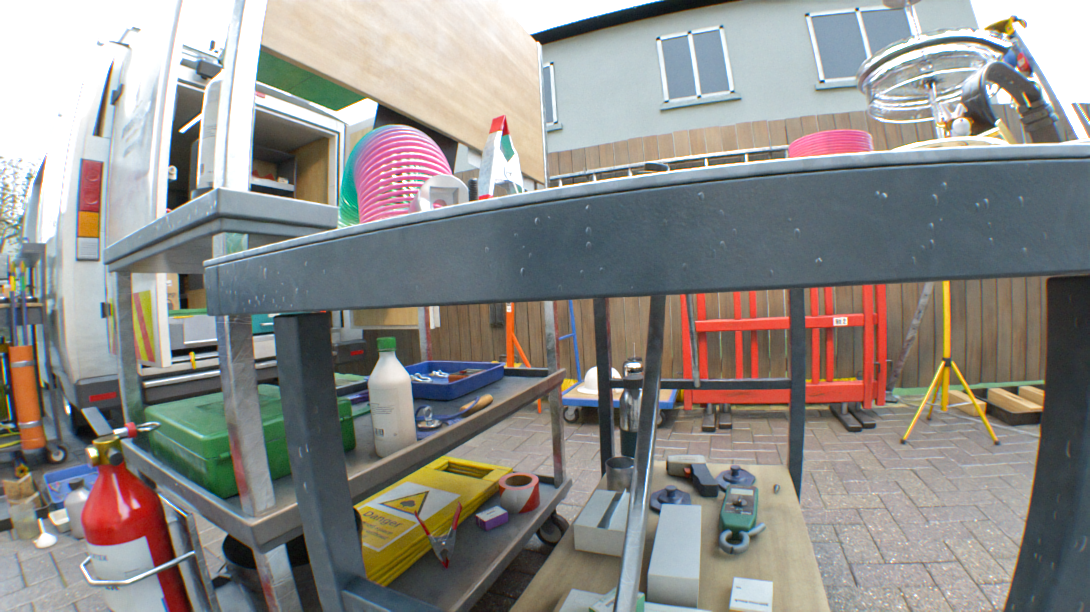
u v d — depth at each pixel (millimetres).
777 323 1997
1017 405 1460
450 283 179
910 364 2074
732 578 570
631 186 147
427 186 232
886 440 1545
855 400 1844
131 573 346
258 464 375
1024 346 1776
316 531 296
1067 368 124
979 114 153
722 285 136
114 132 1448
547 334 1161
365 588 299
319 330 310
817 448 1596
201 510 398
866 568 817
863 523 1011
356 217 351
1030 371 1759
